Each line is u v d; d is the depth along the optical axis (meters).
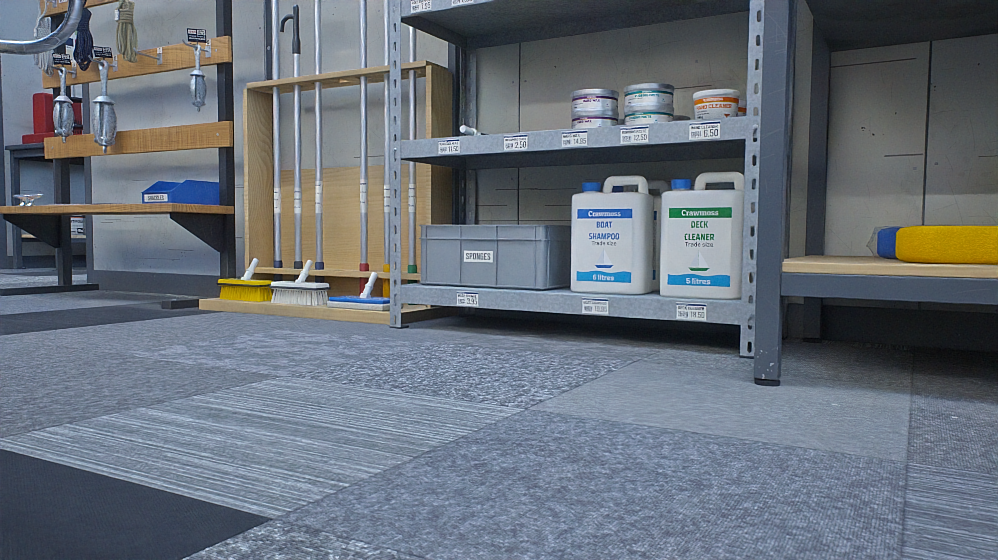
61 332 1.940
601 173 2.184
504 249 1.948
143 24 3.166
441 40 2.438
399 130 2.031
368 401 1.159
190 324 2.126
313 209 2.705
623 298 1.737
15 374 1.367
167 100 3.114
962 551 0.626
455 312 2.415
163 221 3.160
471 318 2.331
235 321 2.206
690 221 1.700
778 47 1.274
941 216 1.771
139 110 3.205
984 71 1.719
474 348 1.711
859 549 0.626
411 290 2.037
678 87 2.062
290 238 2.767
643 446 0.923
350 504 0.717
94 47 2.895
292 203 2.755
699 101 1.687
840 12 1.489
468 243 2.001
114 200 3.316
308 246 2.725
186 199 2.568
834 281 1.250
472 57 2.362
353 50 2.619
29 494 0.744
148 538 0.637
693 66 2.040
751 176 1.583
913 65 1.787
